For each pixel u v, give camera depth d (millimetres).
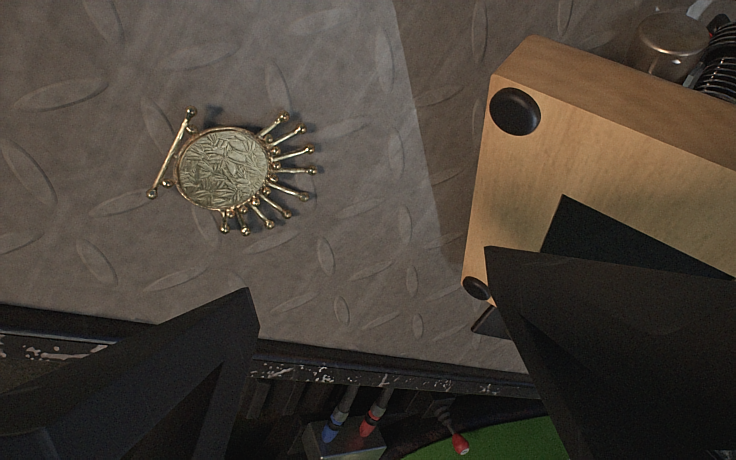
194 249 211
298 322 267
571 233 192
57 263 189
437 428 1156
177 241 206
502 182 195
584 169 162
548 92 151
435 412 1098
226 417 87
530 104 154
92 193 179
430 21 195
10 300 190
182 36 161
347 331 289
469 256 258
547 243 207
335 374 288
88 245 190
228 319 93
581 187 169
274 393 1183
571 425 71
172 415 82
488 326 344
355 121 207
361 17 182
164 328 81
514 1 205
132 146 175
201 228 207
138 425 64
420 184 244
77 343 200
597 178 162
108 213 186
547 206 188
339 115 203
